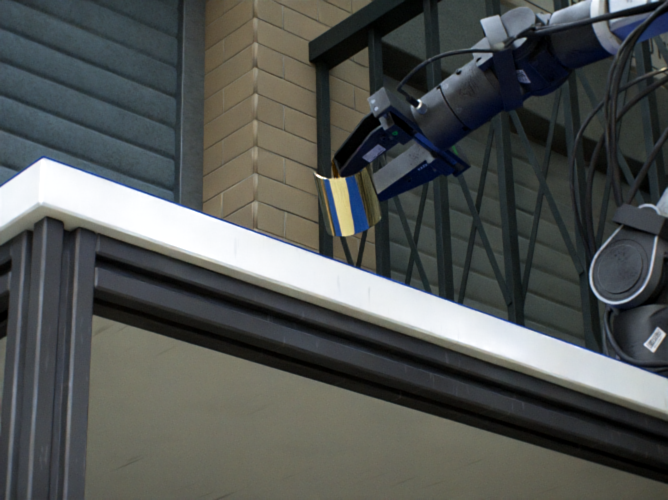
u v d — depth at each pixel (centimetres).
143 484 143.3
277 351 107.3
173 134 358.5
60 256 96.9
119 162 345.5
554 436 124.7
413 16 350.3
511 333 120.3
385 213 335.9
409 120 163.9
